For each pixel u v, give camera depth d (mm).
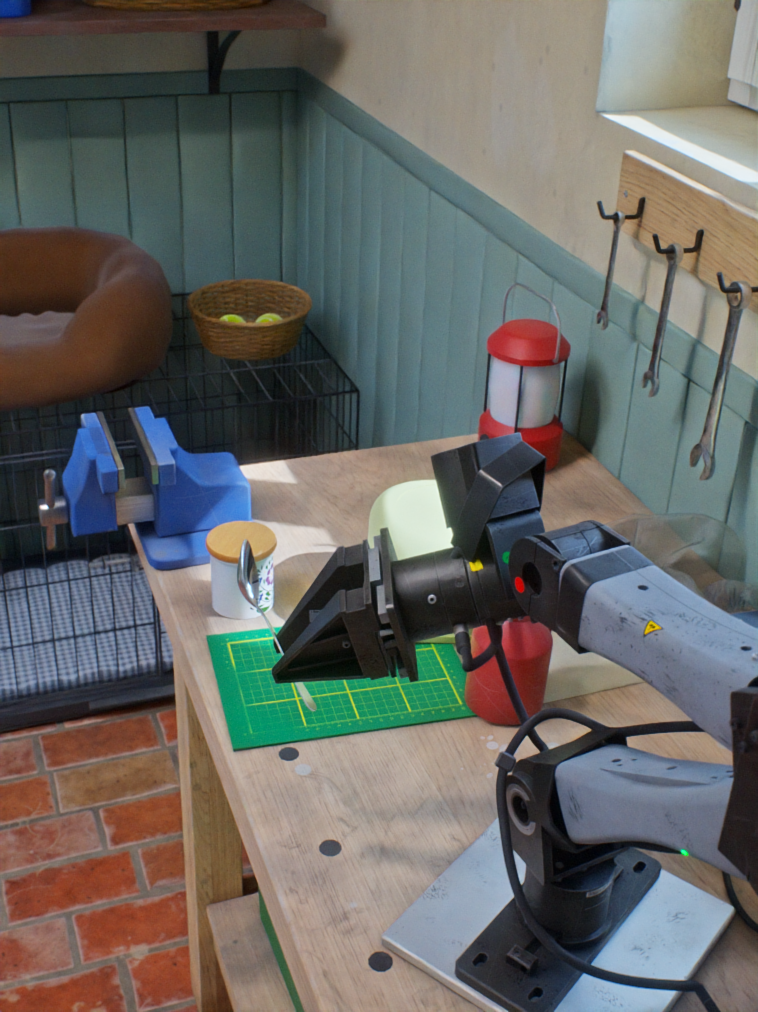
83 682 2555
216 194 2731
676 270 1440
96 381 2250
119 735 2483
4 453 2845
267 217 2795
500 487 884
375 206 2331
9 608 2746
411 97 2114
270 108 2683
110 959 2018
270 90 2674
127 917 2090
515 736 923
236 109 2660
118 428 2911
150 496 1407
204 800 1708
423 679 1230
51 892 2131
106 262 2424
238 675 1225
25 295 2499
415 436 2298
